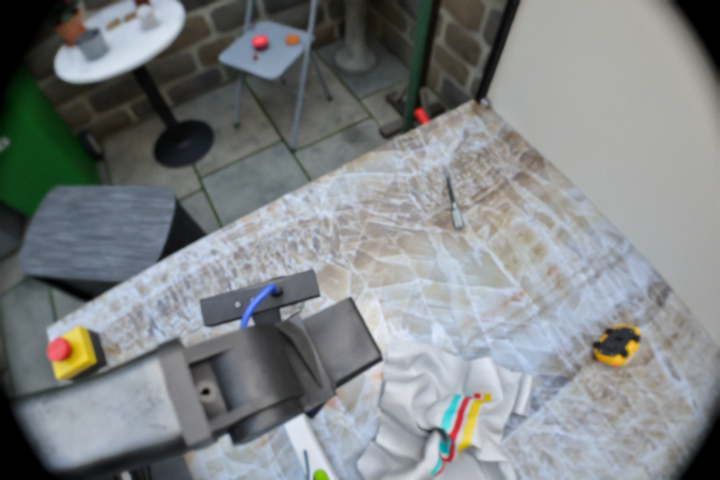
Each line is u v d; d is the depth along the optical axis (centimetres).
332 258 64.2
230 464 49.1
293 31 167.0
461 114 80.8
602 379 54.6
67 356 48.7
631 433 50.6
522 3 59.8
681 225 54.4
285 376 20.5
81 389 15.7
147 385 17.0
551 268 63.6
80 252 104.9
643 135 53.3
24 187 137.1
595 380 54.6
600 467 48.5
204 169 184.5
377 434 51.4
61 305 149.7
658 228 58.9
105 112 184.0
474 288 61.8
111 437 15.1
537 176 73.0
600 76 54.8
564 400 53.3
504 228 67.3
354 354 26.8
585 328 58.6
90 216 110.9
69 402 15.1
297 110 176.5
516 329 58.6
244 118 201.3
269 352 20.8
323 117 201.6
